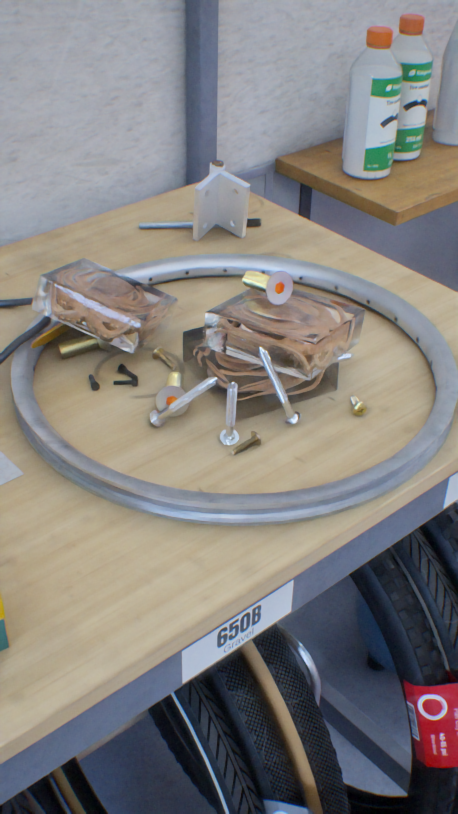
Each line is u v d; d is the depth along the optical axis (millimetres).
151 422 864
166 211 1219
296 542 744
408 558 1084
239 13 1252
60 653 654
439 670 1052
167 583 708
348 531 762
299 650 963
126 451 831
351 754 1738
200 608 689
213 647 713
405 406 890
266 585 716
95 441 841
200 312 1019
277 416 874
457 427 866
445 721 1049
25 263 1102
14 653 653
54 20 1082
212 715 913
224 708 932
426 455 829
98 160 1215
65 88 1134
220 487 795
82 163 1201
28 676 638
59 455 793
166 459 823
